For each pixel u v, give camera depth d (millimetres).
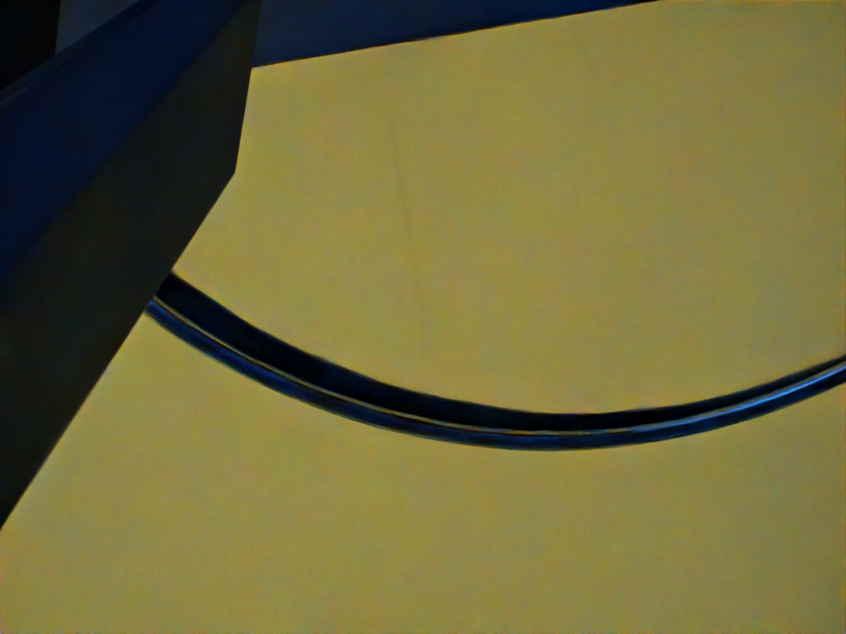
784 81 259
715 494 274
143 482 247
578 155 253
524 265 255
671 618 278
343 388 252
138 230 110
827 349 273
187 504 249
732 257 264
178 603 253
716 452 272
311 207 243
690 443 271
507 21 174
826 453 278
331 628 261
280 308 246
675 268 262
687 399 268
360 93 241
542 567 269
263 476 252
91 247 101
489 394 259
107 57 110
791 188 264
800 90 260
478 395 258
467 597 267
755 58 257
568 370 261
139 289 114
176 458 247
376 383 253
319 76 239
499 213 251
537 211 253
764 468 276
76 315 101
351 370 251
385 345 252
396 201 246
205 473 249
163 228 116
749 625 283
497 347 257
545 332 259
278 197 241
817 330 272
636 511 271
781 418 274
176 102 111
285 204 242
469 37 243
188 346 243
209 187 127
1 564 244
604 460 267
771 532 279
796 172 264
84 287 101
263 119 238
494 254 253
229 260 242
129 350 241
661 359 265
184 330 239
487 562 266
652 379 266
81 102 104
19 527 243
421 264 250
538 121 249
